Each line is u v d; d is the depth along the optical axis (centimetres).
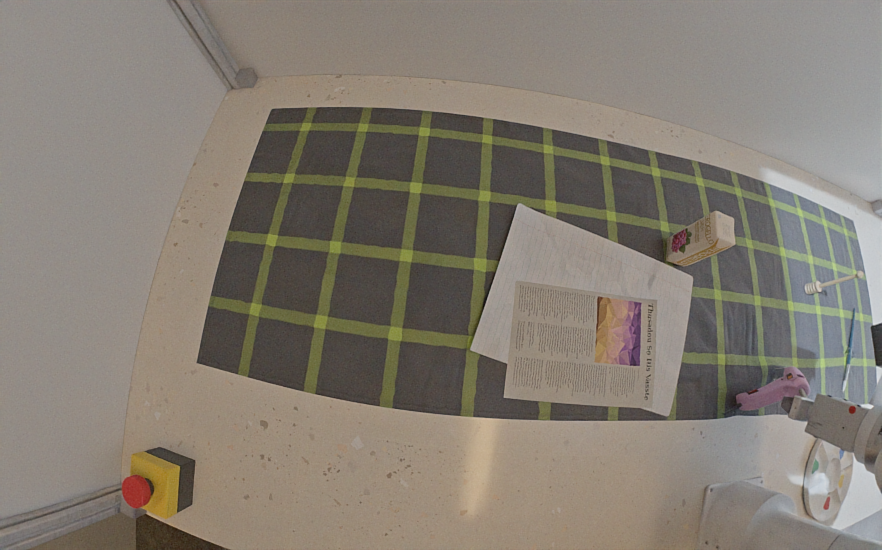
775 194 44.1
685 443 34.5
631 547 31.3
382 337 38.7
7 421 18.4
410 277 40.6
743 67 32.4
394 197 43.4
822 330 37.4
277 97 48.9
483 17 36.9
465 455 35.2
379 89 48.7
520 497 33.7
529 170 44.4
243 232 42.4
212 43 39.8
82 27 21.1
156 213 40.0
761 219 42.7
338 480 34.4
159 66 34.0
